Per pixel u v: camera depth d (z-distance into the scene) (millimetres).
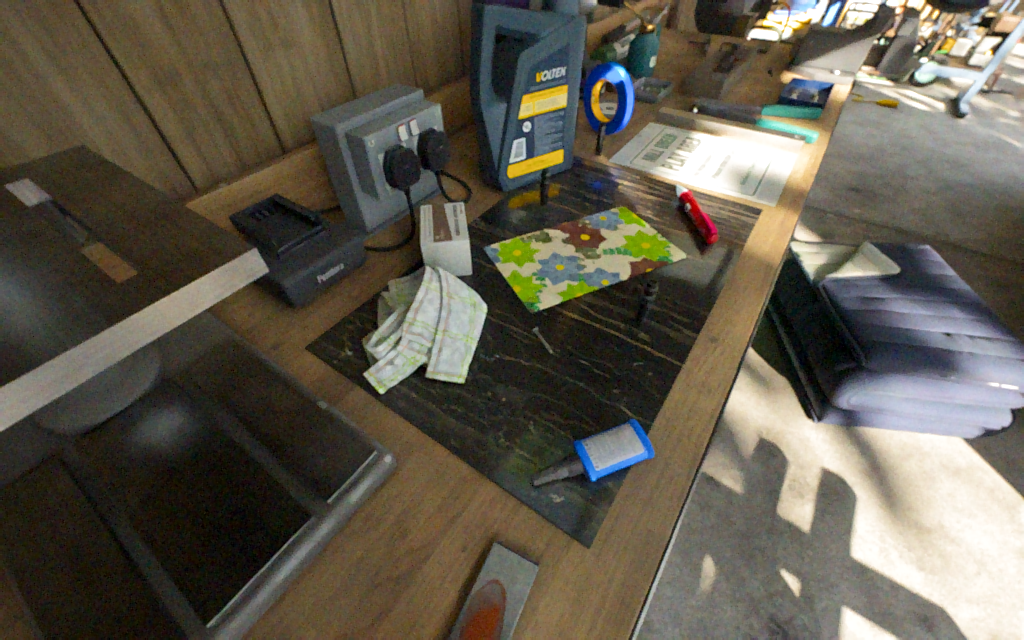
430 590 314
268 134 601
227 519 317
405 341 432
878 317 1251
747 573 1098
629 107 790
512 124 638
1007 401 1179
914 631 1009
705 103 926
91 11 414
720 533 1165
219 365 419
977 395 1185
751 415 1420
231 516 318
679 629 1018
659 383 436
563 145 718
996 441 1343
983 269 1926
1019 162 2630
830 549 1134
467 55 855
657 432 401
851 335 1248
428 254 524
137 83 464
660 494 360
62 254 213
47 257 211
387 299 488
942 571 1095
